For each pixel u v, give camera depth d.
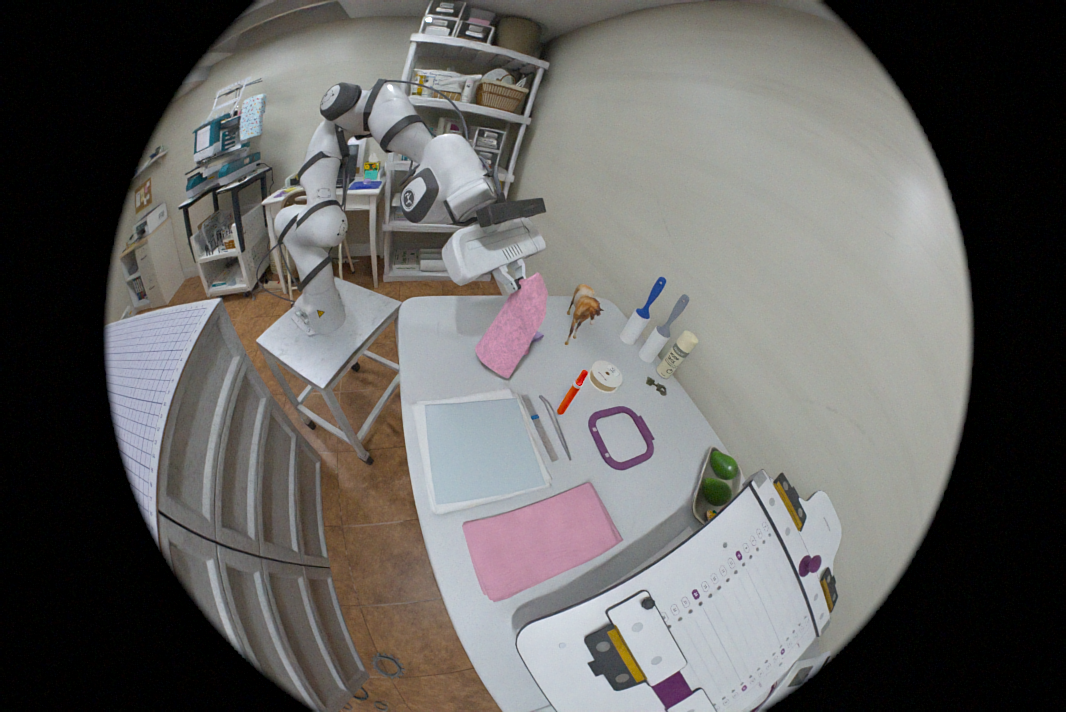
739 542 0.222
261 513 0.293
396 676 0.252
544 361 0.627
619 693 0.091
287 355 0.549
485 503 0.352
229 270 1.060
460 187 0.369
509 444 0.432
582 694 0.097
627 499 0.413
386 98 0.345
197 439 0.163
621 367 0.693
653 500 0.419
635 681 0.099
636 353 0.763
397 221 1.605
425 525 0.297
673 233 0.740
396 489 0.869
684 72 0.520
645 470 0.469
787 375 0.450
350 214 1.707
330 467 0.808
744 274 0.547
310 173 0.405
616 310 0.924
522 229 0.455
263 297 1.258
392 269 1.872
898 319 0.167
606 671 0.120
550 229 1.418
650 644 0.141
